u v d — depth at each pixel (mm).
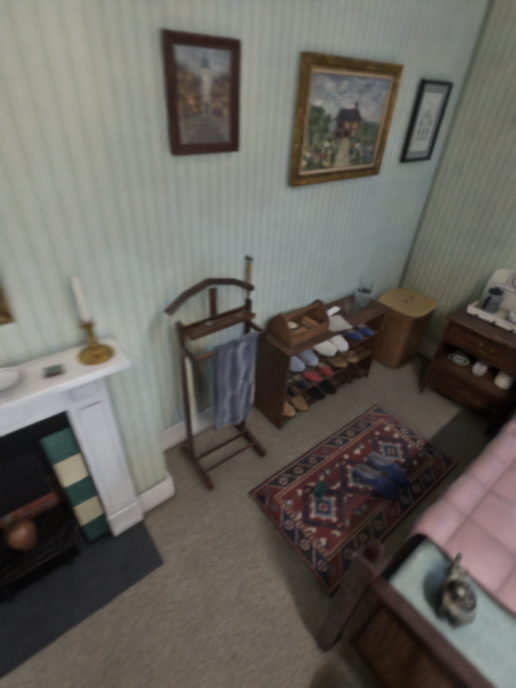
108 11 1040
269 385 2264
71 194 951
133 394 1432
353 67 1631
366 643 1120
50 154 880
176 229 1518
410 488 2041
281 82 1483
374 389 2719
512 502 1296
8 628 1444
